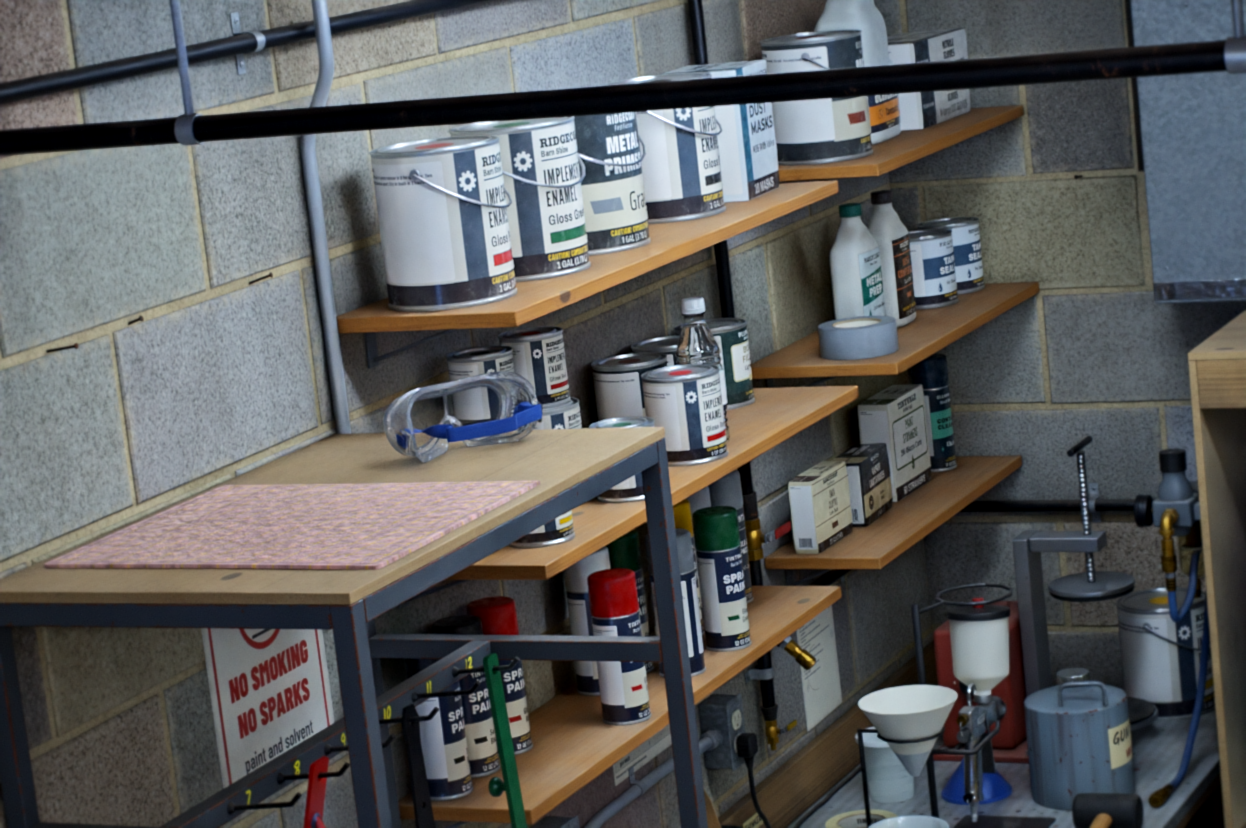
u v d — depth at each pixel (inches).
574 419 164.71
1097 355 218.20
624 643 147.22
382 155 150.95
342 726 138.27
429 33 162.46
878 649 217.74
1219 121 203.77
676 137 173.67
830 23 200.55
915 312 208.13
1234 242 205.00
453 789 156.69
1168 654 212.96
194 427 142.10
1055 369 219.69
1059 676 198.62
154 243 139.61
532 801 154.93
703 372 169.58
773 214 176.41
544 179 157.22
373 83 157.18
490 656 145.89
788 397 186.02
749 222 173.35
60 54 133.62
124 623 124.15
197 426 142.32
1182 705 213.58
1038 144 216.86
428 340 154.60
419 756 139.68
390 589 122.18
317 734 137.45
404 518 130.76
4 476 129.48
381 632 156.69
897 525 204.59
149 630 138.58
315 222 150.92
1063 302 218.44
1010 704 208.94
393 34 159.11
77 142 101.22
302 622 120.58
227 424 144.56
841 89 89.80
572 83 177.17
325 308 151.67
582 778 158.75
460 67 165.35
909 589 223.42
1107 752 196.90
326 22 148.66
